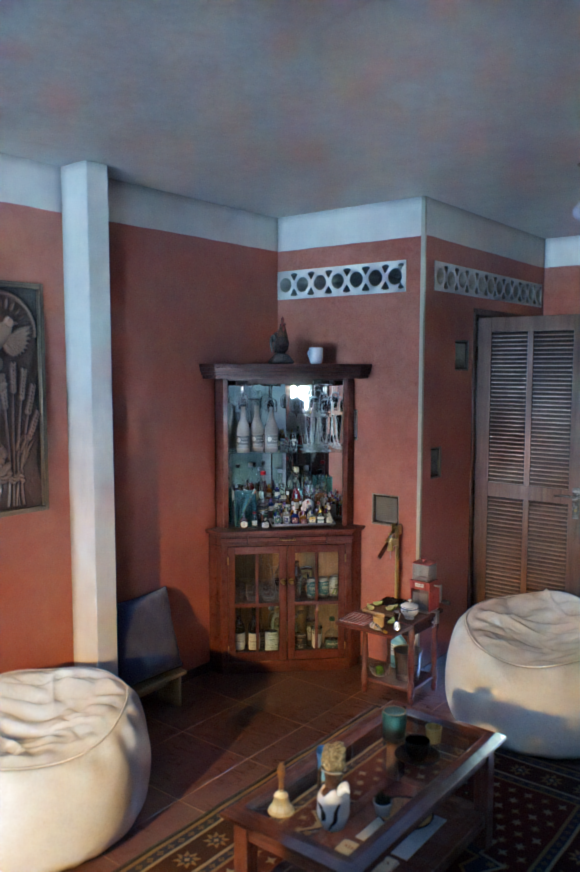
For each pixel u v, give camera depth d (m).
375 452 4.509
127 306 3.940
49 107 2.764
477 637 3.809
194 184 3.936
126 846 2.913
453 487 4.669
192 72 2.433
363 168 3.614
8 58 2.324
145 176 3.770
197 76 2.467
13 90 2.594
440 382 4.457
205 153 3.361
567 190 4.064
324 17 2.048
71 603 3.776
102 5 1.981
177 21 2.073
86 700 3.105
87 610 3.705
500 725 3.569
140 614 3.967
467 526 4.857
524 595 4.169
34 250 3.502
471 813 2.880
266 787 2.502
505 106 2.750
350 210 4.493
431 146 3.251
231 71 2.425
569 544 4.536
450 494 4.643
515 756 3.569
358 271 4.485
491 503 4.828
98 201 3.532
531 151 3.326
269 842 2.318
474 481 4.877
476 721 3.668
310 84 2.536
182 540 4.345
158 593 4.131
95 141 3.183
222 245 4.459
